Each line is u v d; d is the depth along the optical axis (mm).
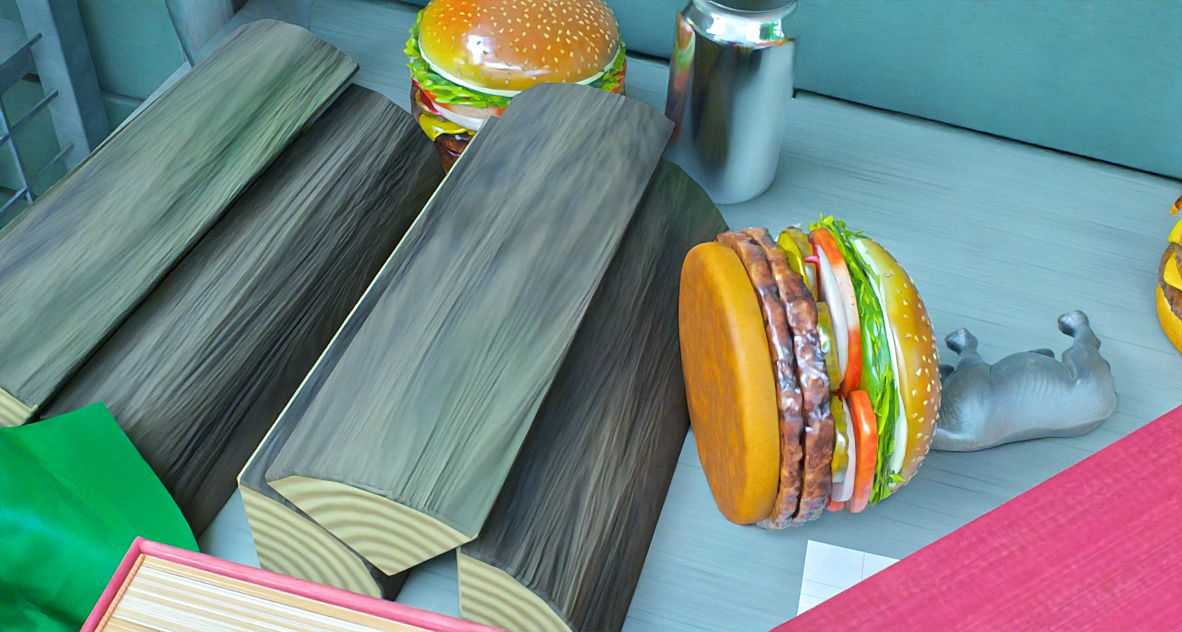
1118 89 695
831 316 441
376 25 768
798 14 593
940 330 603
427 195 620
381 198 586
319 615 232
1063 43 686
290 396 529
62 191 506
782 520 459
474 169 537
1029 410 524
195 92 553
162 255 491
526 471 447
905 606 367
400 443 418
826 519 515
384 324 462
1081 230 669
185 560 237
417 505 403
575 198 513
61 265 470
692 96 610
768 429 431
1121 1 659
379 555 434
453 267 481
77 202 494
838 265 449
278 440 447
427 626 231
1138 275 645
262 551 462
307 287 538
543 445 457
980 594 365
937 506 524
